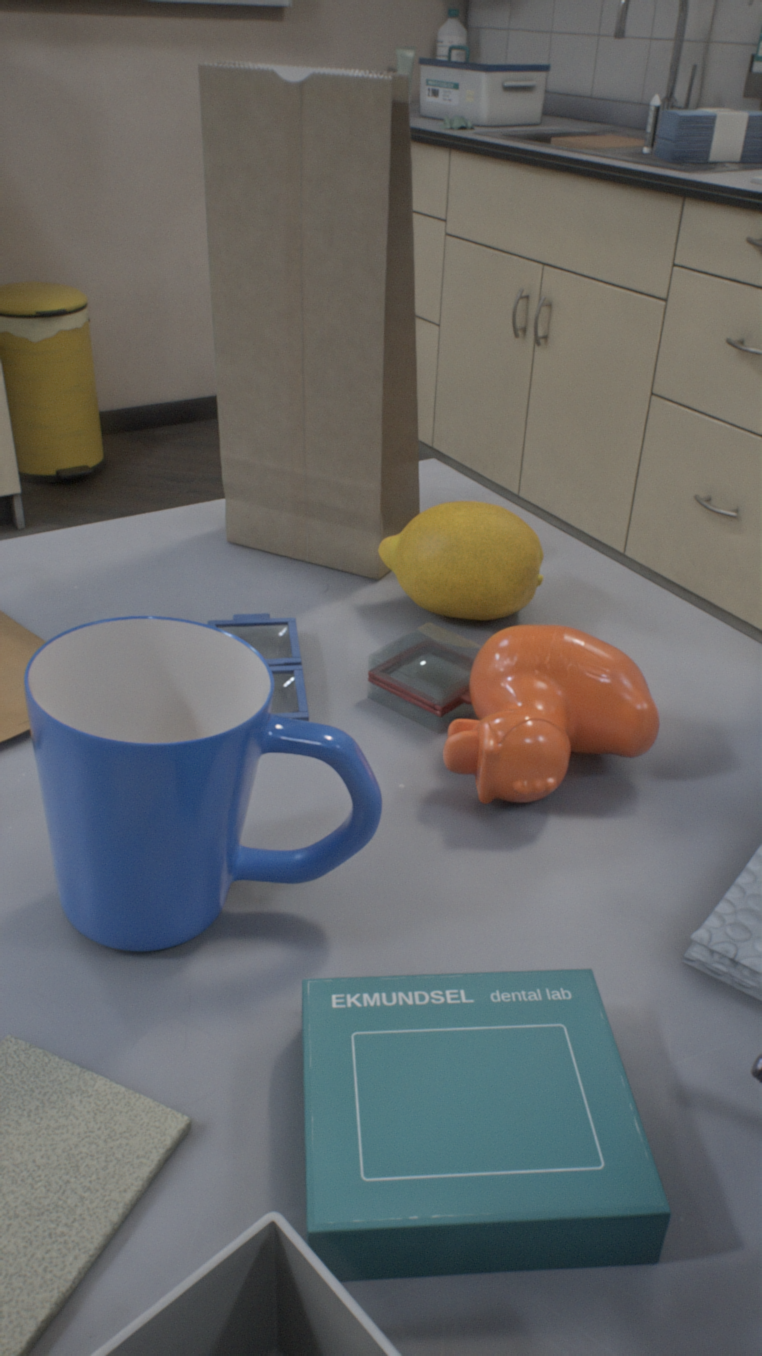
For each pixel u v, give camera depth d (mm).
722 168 2231
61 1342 313
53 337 2869
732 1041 410
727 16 2640
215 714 451
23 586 701
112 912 416
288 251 639
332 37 3232
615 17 2925
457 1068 363
